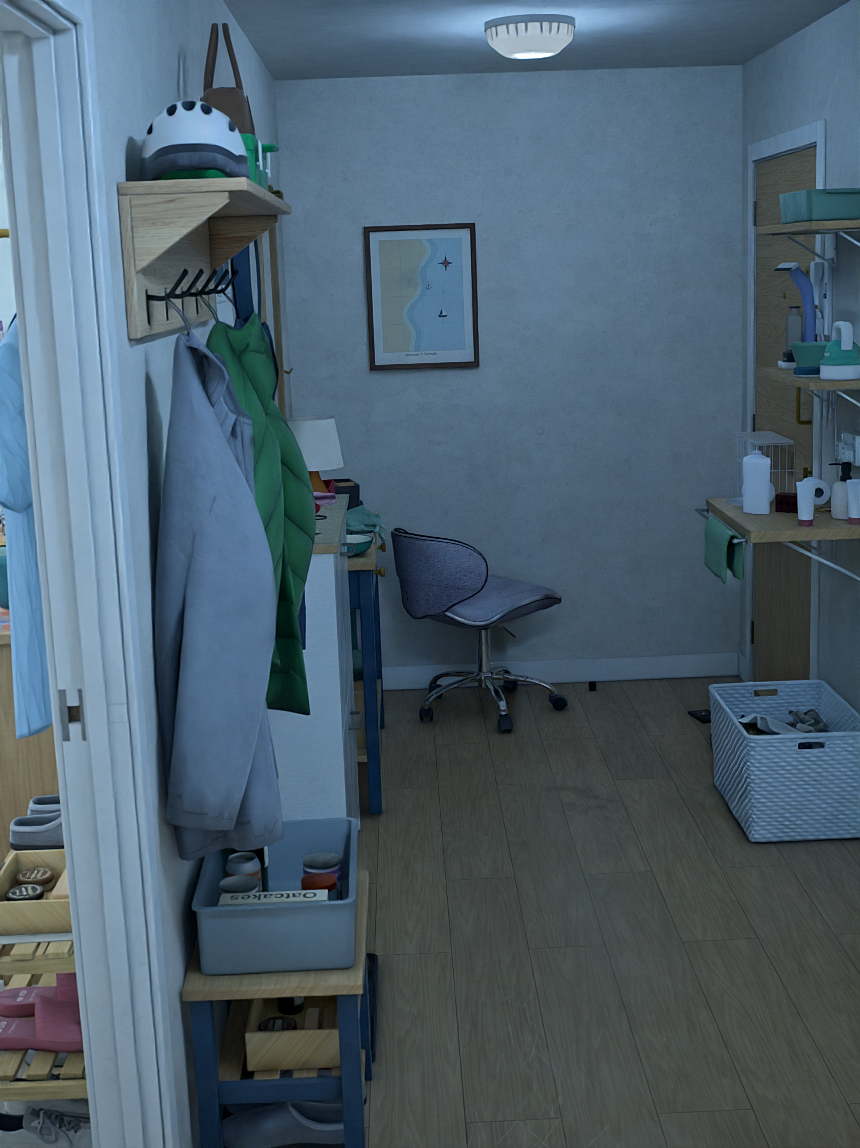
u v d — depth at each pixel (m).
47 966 2.508
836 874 4.050
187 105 2.362
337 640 3.579
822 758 4.224
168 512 2.431
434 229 5.633
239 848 2.527
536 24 4.290
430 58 5.109
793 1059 3.121
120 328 2.287
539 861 4.218
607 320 5.738
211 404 2.434
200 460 2.418
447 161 5.606
